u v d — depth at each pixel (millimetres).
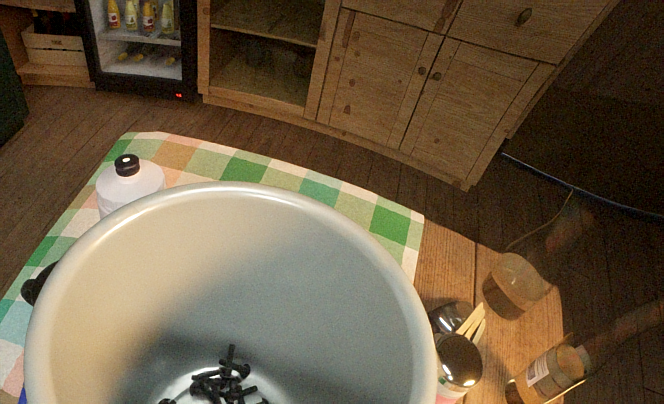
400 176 1760
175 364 543
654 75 1416
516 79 1156
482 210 1722
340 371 416
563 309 1541
